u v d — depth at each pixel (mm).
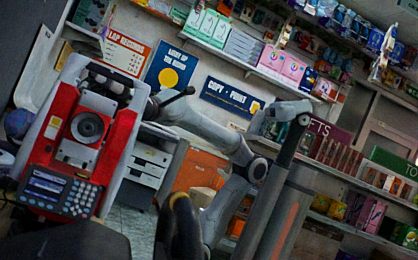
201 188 3664
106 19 2527
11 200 761
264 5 4502
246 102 4586
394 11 3619
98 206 623
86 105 585
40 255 429
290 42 4655
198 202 3422
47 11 1709
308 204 1137
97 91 795
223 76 4488
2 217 700
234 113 4561
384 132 5306
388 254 2829
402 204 2724
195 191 3444
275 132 2413
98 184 614
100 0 2238
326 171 2519
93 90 783
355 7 3855
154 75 4251
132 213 3724
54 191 563
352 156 2568
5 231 651
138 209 3959
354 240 2803
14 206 773
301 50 4708
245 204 2367
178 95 905
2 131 1680
